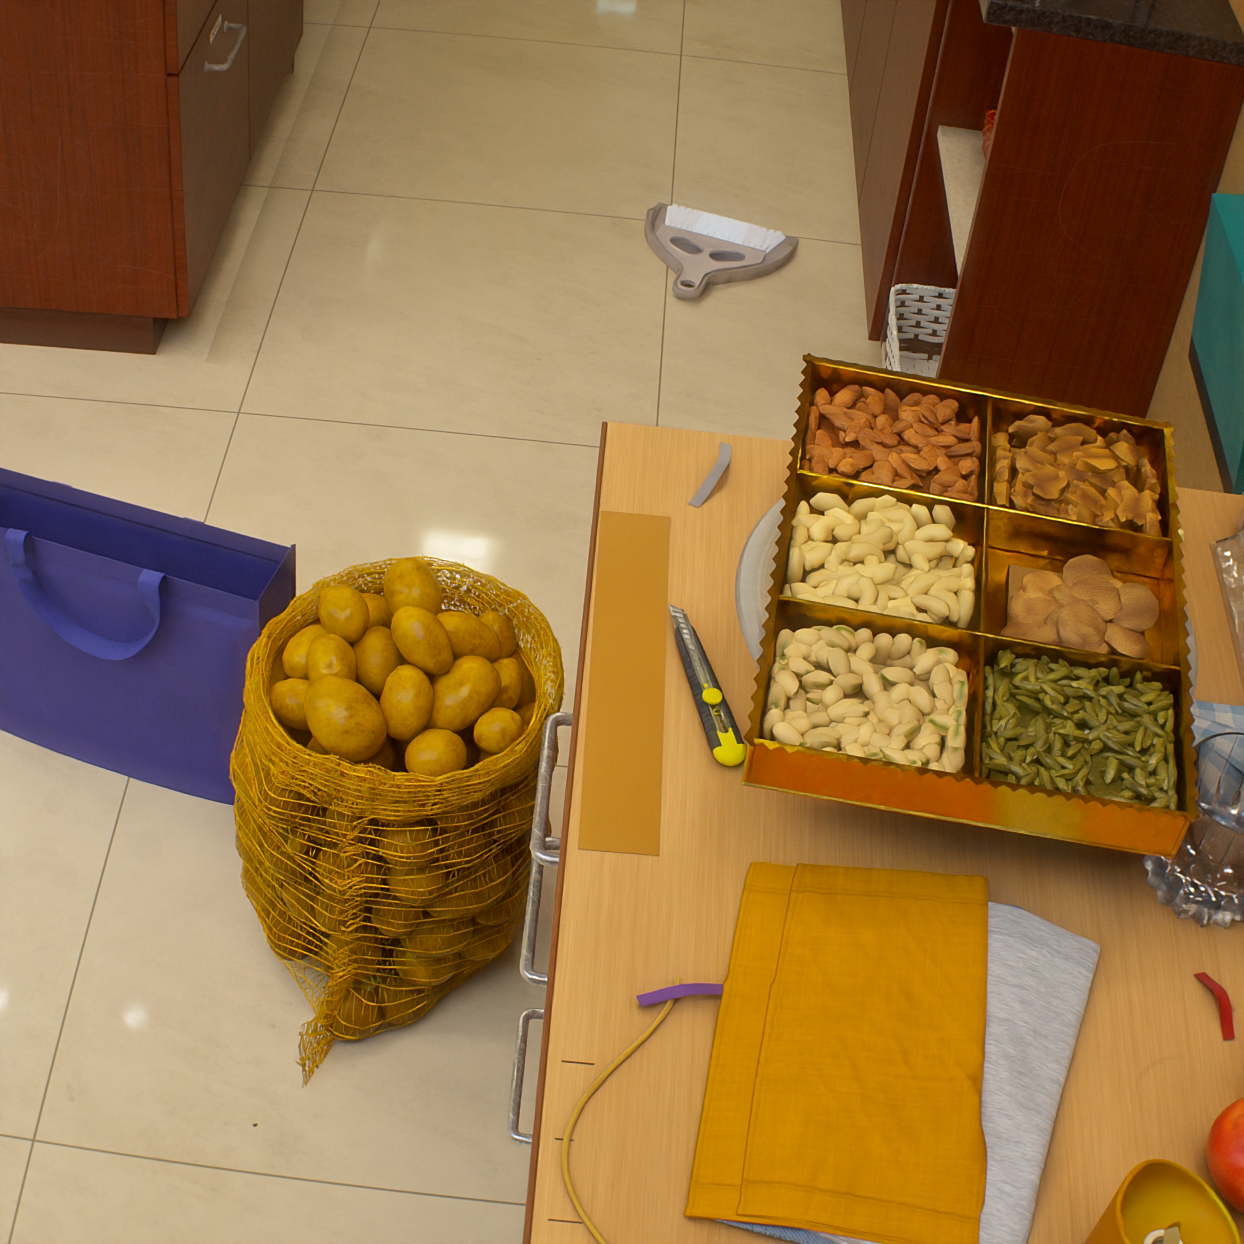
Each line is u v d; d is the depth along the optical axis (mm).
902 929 1118
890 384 1316
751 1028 1076
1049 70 2072
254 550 2133
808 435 1273
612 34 3711
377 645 1929
